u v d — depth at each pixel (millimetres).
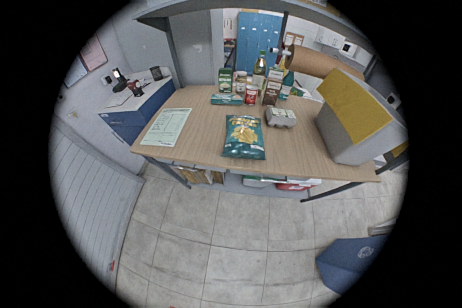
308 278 661
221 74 599
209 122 536
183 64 692
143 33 460
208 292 648
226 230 992
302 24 1740
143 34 466
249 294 638
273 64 2633
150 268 719
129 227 922
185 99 668
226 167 416
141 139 478
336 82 329
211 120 545
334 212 1021
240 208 1114
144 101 541
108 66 573
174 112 588
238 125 436
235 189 1062
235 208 1114
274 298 591
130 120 593
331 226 936
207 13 396
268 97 573
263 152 387
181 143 462
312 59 366
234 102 615
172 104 640
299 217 1036
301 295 564
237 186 1079
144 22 264
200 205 1125
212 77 773
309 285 613
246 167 403
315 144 470
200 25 459
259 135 417
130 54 579
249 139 400
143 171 1308
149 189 1193
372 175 364
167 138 478
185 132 499
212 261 824
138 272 667
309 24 1670
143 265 723
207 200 1157
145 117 587
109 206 724
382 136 194
